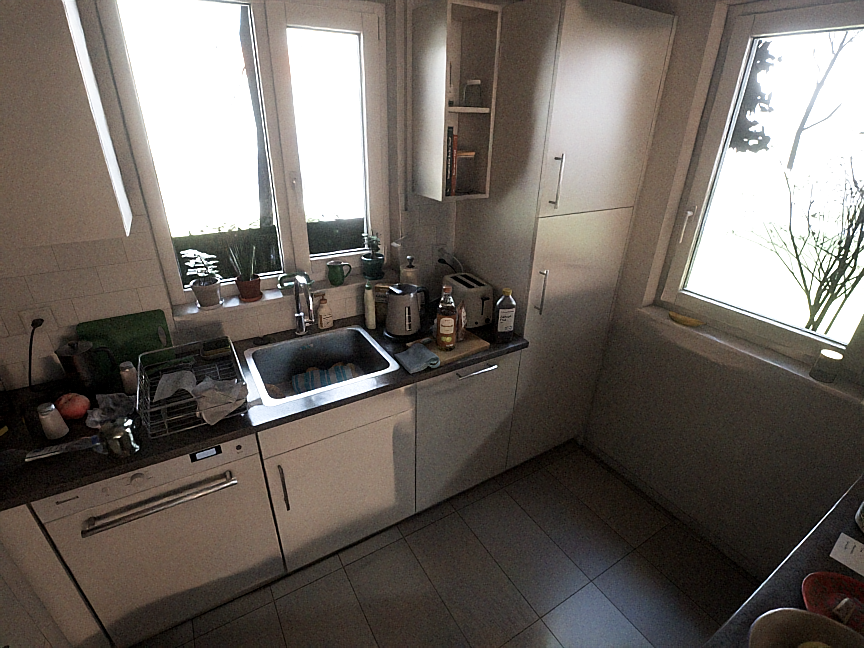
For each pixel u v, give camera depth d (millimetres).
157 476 1263
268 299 1790
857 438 1419
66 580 1237
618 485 2284
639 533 2015
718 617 1662
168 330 1622
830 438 1487
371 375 1586
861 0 1231
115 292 1506
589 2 1389
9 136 984
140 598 1401
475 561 1877
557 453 2501
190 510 1371
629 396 2211
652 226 1907
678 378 1953
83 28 1208
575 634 1607
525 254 1761
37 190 1049
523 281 1807
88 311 1485
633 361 2145
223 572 1542
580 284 1951
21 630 1081
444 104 1608
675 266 1924
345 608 1682
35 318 1402
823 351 1463
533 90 1537
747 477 1770
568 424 2393
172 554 1400
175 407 1391
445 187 1752
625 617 1665
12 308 1368
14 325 1388
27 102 977
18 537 1120
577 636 1600
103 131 1166
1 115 962
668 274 1961
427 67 1650
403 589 1757
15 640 1043
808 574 899
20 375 1451
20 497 1049
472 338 1824
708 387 1839
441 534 1998
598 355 2271
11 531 1105
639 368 2123
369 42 1688
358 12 1626
